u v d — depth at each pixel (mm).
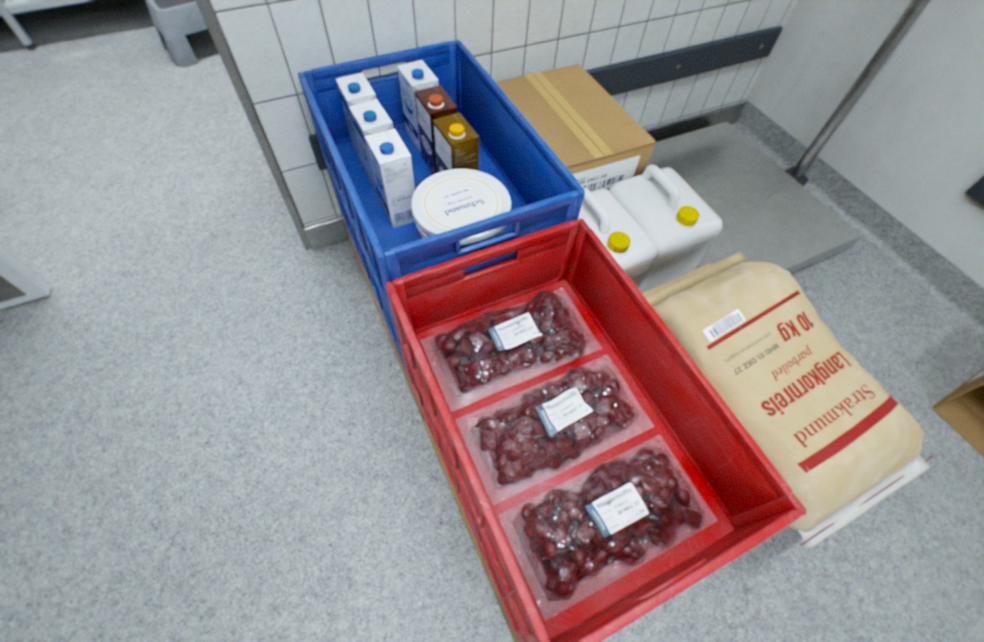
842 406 758
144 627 961
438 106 1042
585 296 1011
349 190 859
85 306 1387
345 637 966
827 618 1014
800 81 1706
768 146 1913
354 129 1107
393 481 1145
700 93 1784
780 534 1107
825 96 1645
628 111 1691
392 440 1202
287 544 1058
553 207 875
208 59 2145
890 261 1607
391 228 1085
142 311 1385
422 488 1139
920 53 1362
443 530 1088
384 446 1192
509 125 1061
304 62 1091
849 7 1486
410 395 1272
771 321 812
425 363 737
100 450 1157
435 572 1039
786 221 1581
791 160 1845
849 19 1498
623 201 1138
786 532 1110
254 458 1162
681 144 1790
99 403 1224
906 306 1501
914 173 1479
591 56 1432
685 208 1079
